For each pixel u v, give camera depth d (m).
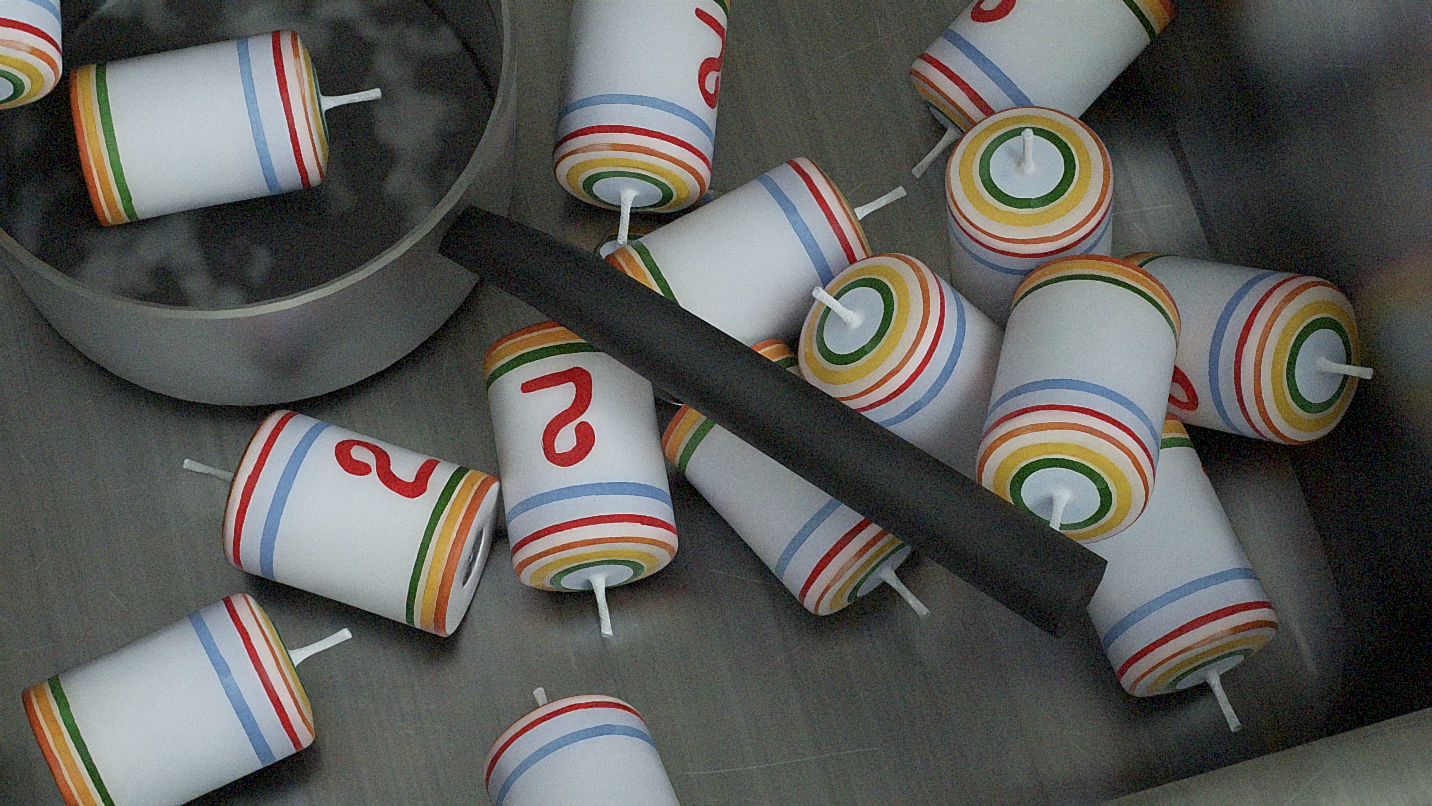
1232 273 0.717
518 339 0.725
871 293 0.706
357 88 0.784
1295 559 0.742
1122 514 0.676
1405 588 0.718
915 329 0.695
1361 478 0.729
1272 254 0.750
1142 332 0.687
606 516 0.706
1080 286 0.693
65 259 0.766
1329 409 0.711
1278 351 0.698
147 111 0.737
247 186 0.749
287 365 0.725
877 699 0.732
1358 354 0.716
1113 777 0.724
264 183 0.749
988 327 0.715
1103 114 0.785
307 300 0.689
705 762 0.726
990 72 0.746
